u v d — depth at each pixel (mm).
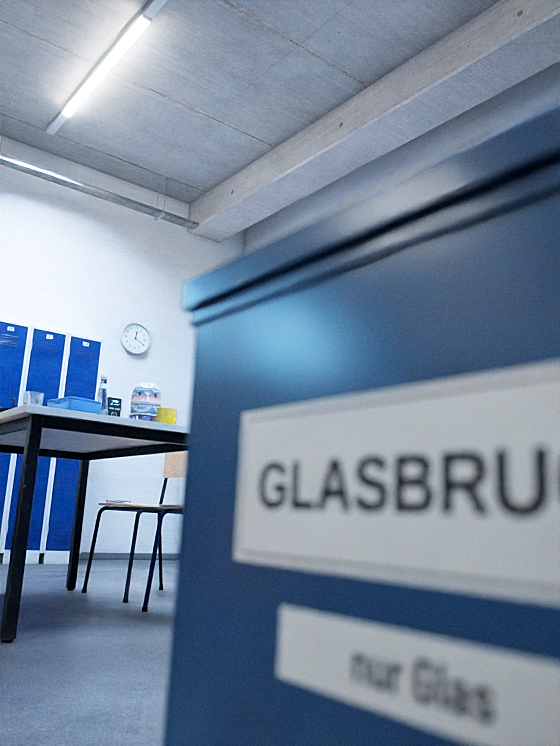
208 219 6562
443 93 4469
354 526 279
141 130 5642
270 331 353
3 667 1763
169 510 3006
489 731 216
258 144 5763
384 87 4781
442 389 255
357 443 286
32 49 4712
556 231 228
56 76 4994
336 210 312
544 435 219
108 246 6303
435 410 256
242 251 7272
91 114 5450
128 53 4703
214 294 389
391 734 247
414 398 265
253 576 329
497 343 240
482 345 245
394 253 289
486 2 4085
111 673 1757
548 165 232
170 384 6500
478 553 231
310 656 287
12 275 5715
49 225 5978
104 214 6324
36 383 5201
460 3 4103
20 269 5764
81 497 3603
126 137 5759
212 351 397
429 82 4426
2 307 5626
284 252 340
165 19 4362
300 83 4931
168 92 5115
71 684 1627
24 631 2287
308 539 301
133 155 6044
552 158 231
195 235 6925
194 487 386
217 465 371
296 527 309
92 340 5532
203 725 340
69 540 5184
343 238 305
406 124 4835
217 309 394
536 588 212
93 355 5519
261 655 314
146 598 2902
